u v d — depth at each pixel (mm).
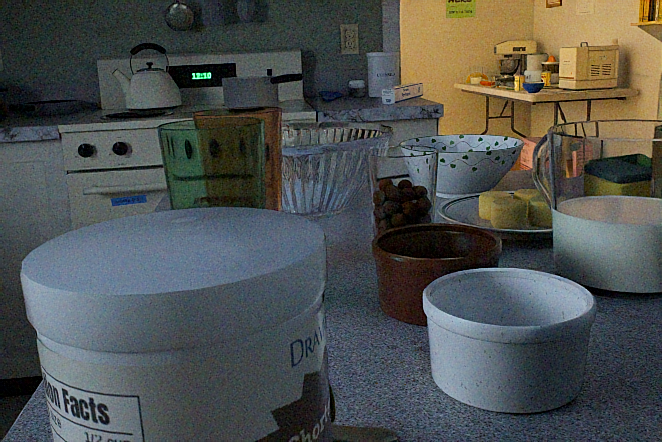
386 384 367
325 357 227
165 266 198
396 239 495
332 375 379
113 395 187
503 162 762
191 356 185
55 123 2000
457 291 392
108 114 2142
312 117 2008
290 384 204
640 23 4055
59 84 2504
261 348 193
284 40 2571
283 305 195
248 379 192
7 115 2394
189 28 2525
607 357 386
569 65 4562
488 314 401
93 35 2495
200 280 184
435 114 2049
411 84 2328
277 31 2560
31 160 1997
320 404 222
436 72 6162
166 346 180
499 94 4976
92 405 190
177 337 180
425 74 6156
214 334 183
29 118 2222
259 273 188
